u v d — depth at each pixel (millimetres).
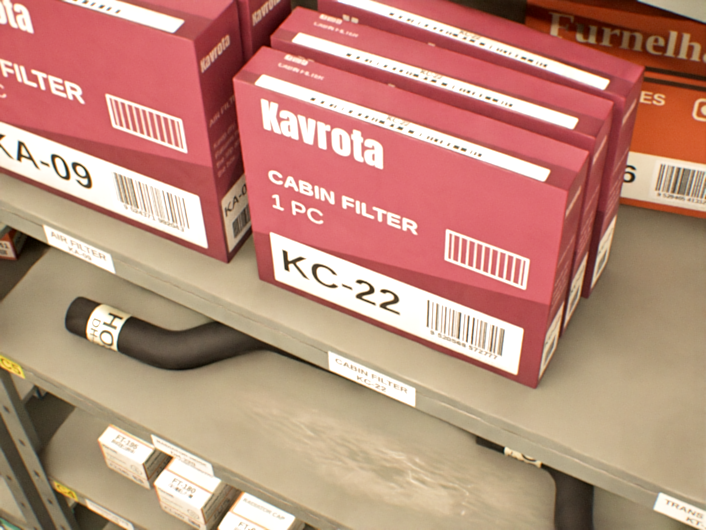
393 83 777
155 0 800
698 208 955
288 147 794
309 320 902
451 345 865
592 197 790
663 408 839
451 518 1108
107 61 828
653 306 903
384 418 1186
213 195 883
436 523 1105
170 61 794
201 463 1173
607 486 829
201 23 780
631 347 877
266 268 913
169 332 1215
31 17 835
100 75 844
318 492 1131
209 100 817
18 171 1003
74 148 932
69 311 1238
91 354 1248
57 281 1318
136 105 849
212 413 1195
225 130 855
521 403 847
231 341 1213
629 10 829
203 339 1208
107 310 1235
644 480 802
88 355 1247
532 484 1130
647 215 967
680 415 835
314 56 794
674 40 835
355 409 1194
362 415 1189
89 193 970
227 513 1430
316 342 893
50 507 1555
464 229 766
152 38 785
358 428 1179
